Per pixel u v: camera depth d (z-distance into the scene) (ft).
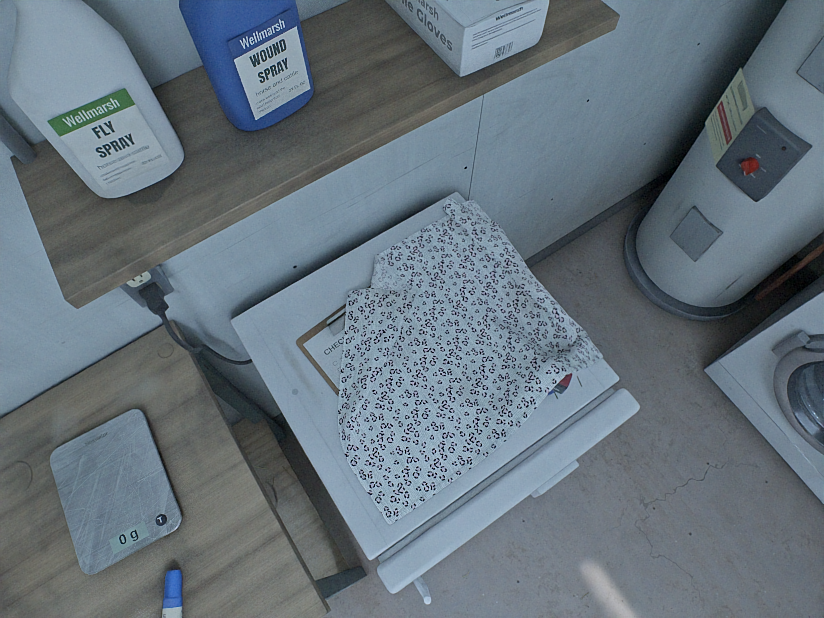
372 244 3.537
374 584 5.153
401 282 3.380
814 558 5.169
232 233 2.902
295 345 3.240
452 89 1.927
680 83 4.843
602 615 5.006
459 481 2.894
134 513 2.623
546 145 4.266
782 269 6.579
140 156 1.622
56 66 1.289
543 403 3.072
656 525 5.346
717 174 4.738
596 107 4.244
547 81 3.526
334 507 5.464
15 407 2.942
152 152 1.634
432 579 5.168
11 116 1.734
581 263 6.651
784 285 6.496
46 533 2.634
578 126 4.328
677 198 5.433
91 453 2.751
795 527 5.301
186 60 1.962
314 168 1.786
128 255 1.644
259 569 2.567
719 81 5.391
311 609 2.491
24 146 1.760
